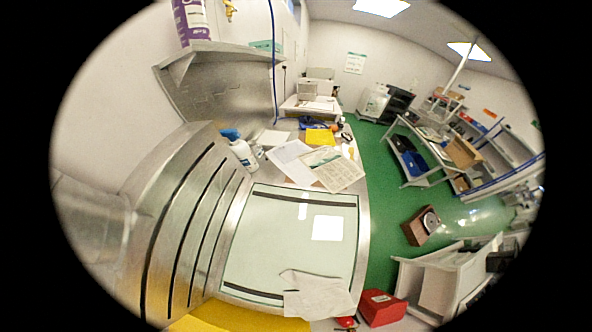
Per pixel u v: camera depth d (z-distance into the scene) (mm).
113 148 57
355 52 1266
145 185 84
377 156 1632
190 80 150
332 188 426
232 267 218
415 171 1086
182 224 138
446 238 597
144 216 64
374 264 632
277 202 400
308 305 122
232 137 298
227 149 273
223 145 253
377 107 2125
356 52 1260
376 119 2354
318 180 451
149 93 87
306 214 372
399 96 1868
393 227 888
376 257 684
